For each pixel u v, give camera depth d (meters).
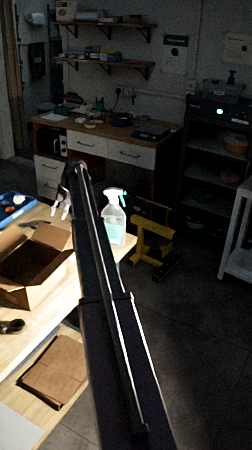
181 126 2.813
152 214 2.791
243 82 2.473
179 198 2.794
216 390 1.797
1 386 1.544
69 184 1.004
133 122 2.856
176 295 2.405
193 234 2.890
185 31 2.498
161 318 2.228
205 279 2.549
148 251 2.794
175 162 2.895
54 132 2.942
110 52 2.661
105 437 0.402
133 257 2.670
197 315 2.254
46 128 3.031
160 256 2.761
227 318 2.234
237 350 2.020
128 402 0.417
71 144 2.826
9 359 0.917
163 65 2.715
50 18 4.839
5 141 4.161
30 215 1.531
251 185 2.147
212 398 1.756
